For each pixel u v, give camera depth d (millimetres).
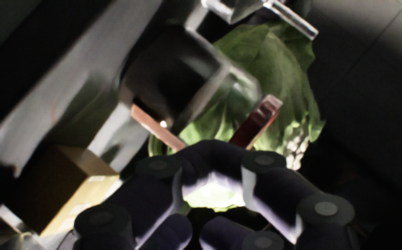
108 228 197
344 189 1534
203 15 539
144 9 395
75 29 339
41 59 335
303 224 196
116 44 396
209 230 268
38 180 415
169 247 264
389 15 704
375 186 1243
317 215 197
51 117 386
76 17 340
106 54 393
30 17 341
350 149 1232
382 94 903
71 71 361
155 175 228
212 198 581
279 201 212
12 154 370
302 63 602
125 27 388
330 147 1254
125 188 220
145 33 433
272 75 553
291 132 577
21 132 358
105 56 394
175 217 275
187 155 241
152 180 224
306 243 189
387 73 833
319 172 1372
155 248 255
